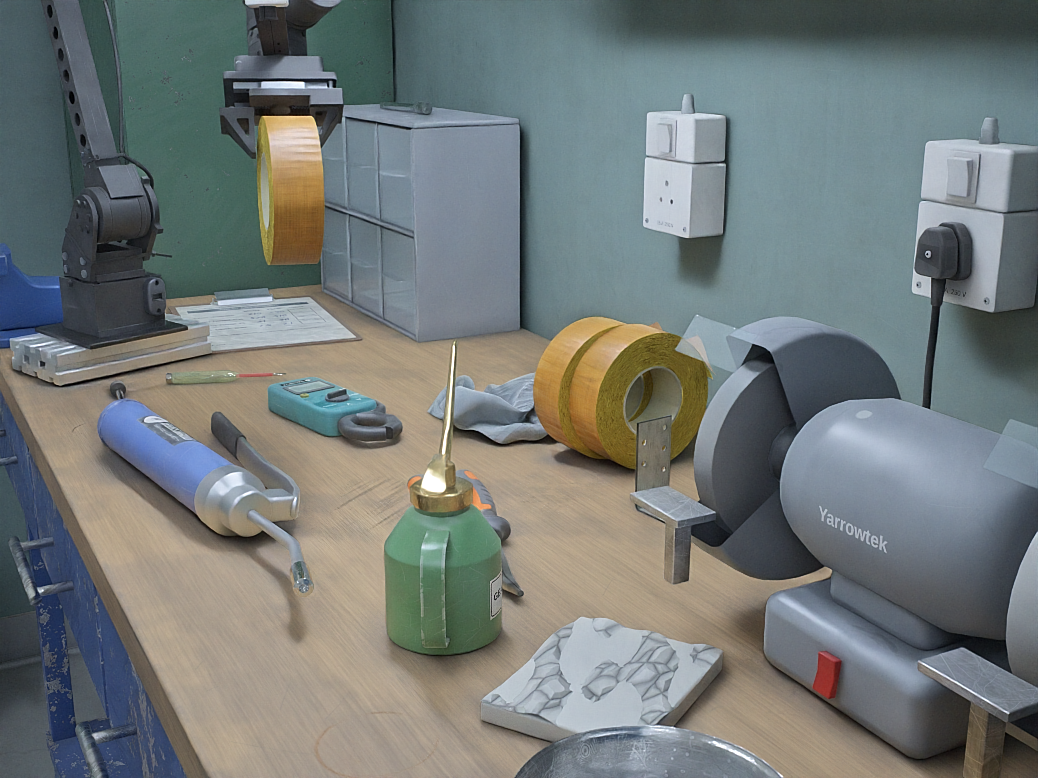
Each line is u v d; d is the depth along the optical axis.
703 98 1.394
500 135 1.726
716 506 0.892
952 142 1.040
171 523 1.115
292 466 1.258
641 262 1.548
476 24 1.856
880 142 1.165
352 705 0.816
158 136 1.980
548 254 1.754
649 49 1.474
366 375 1.584
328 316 1.884
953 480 0.728
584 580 0.999
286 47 1.195
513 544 1.068
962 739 0.758
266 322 1.847
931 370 1.059
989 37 1.041
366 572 1.014
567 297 1.722
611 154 1.576
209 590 0.982
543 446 1.317
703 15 1.375
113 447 1.257
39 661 2.725
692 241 1.447
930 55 1.099
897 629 0.785
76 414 1.427
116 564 1.030
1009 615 0.659
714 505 0.894
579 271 1.684
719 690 0.834
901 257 1.161
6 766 2.342
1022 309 1.047
